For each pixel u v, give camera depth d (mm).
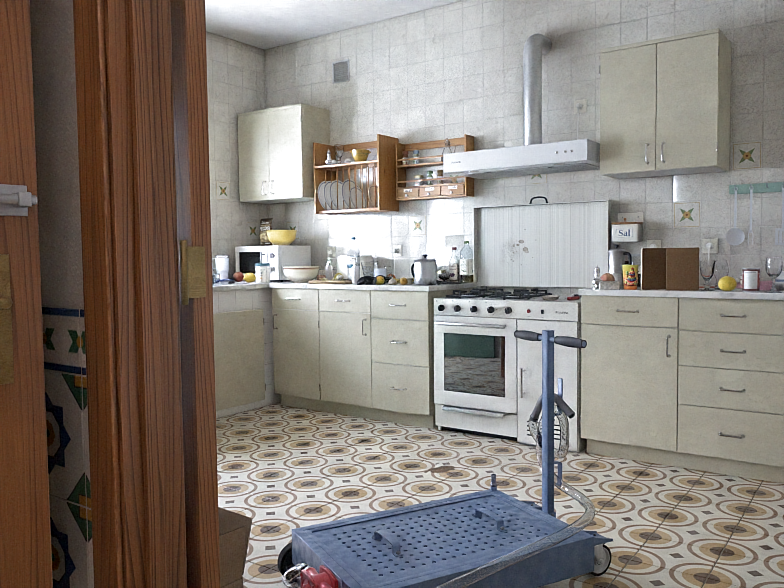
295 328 4893
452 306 4178
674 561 2452
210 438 1138
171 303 1070
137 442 1027
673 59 3648
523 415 3943
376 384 4512
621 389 3606
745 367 3268
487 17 4594
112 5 979
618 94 3819
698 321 3375
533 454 3772
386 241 5153
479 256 4659
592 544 2215
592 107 4228
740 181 3787
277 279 5213
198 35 1101
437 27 4813
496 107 4591
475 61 4660
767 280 3737
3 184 909
